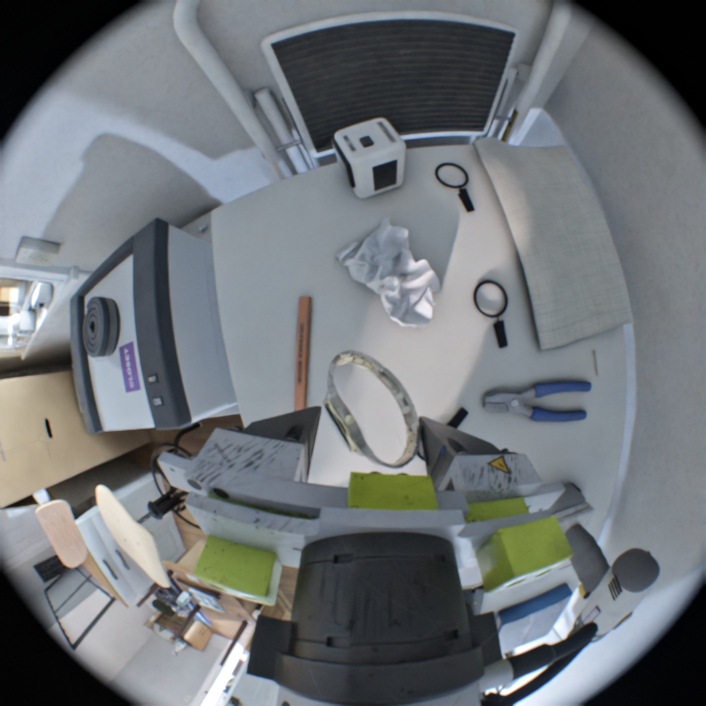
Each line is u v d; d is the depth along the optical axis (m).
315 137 0.281
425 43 0.124
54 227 0.197
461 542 0.066
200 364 0.319
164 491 1.241
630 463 0.241
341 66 0.160
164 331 0.257
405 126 0.280
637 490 0.208
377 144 0.193
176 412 0.255
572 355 0.255
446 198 0.263
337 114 0.244
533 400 0.266
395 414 0.287
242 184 0.408
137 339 0.255
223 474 0.077
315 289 0.289
